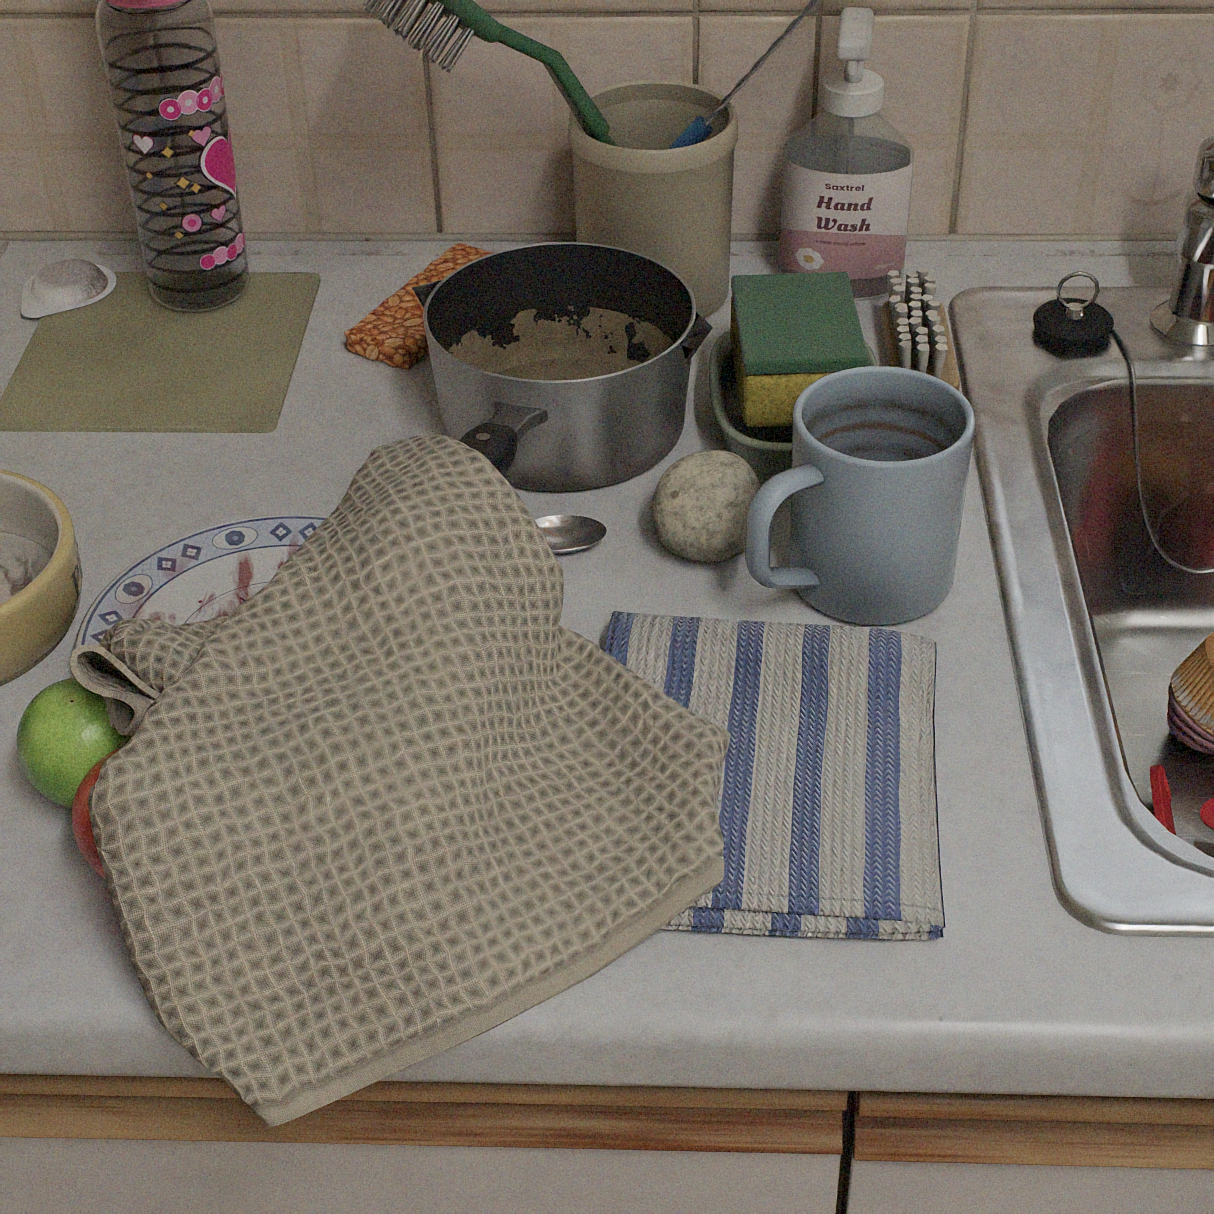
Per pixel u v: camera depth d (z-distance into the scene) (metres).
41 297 1.163
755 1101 0.786
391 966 0.751
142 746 0.756
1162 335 1.106
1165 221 1.196
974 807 0.830
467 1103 0.812
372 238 1.222
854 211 1.113
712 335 1.127
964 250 1.197
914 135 1.167
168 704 0.775
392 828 0.764
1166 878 0.793
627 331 1.083
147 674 0.821
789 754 0.843
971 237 1.205
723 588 0.948
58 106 1.179
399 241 1.221
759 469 1.008
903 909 0.775
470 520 0.845
